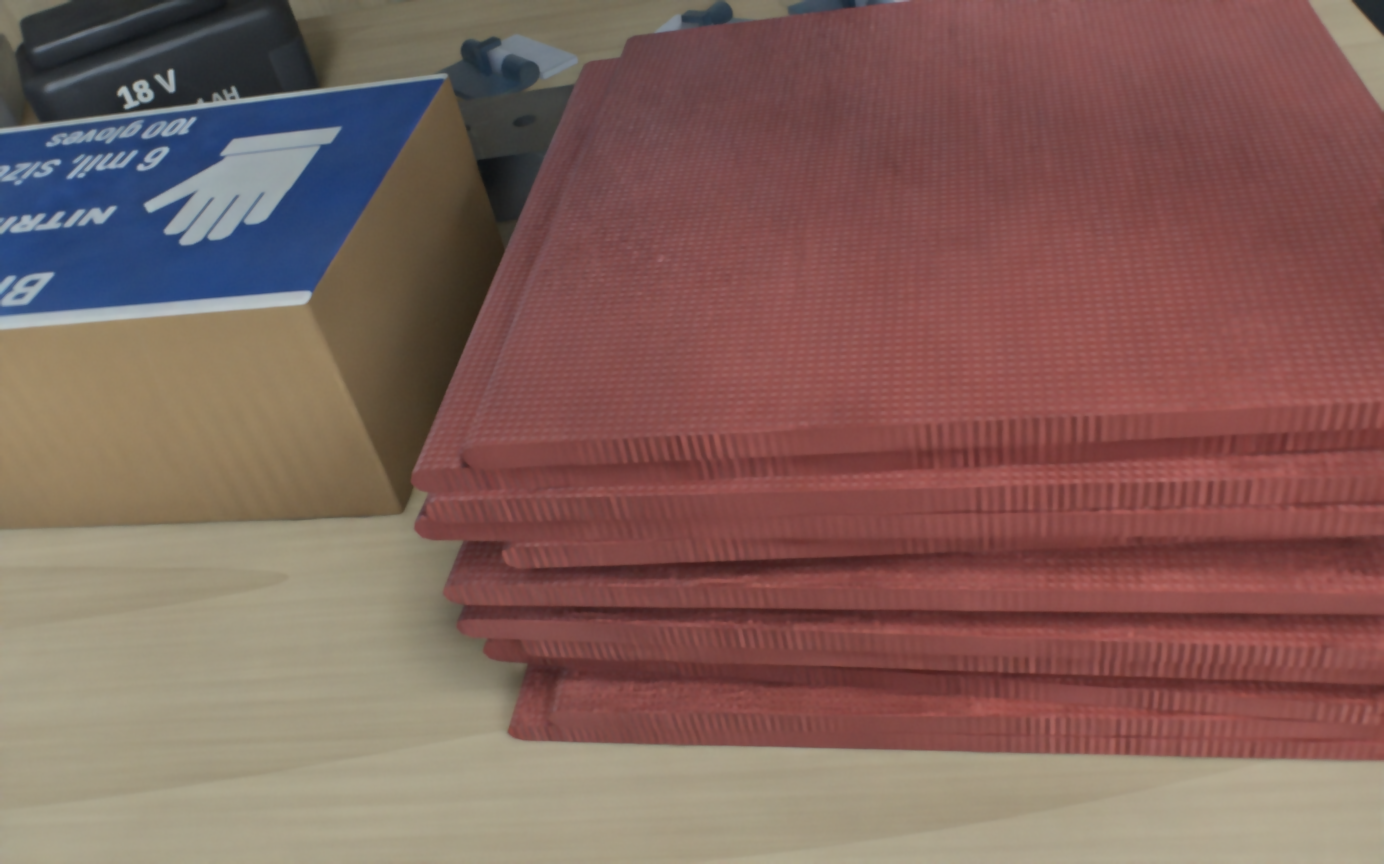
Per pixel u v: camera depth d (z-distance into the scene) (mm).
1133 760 230
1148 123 243
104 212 338
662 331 219
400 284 329
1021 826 225
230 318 286
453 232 366
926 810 231
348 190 320
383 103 360
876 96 275
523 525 217
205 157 355
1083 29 282
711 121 281
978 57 281
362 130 348
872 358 202
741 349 211
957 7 304
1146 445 187
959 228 226
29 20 537
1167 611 202
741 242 236
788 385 201
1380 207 207
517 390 214
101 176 358
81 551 340
